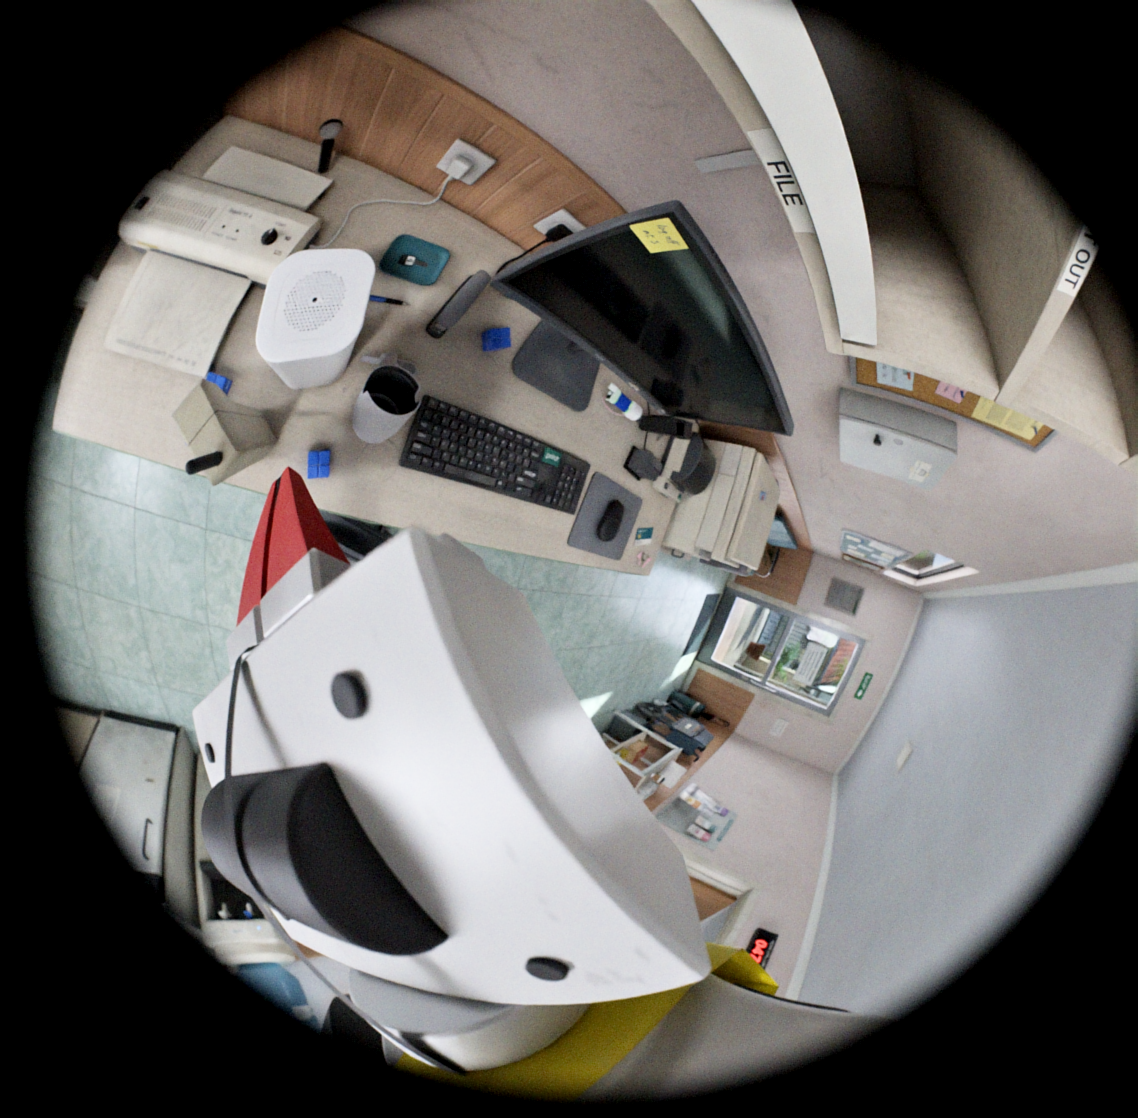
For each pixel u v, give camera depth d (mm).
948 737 781
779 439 1073
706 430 1298
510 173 263
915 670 1876
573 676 2313
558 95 107
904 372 371
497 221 397
